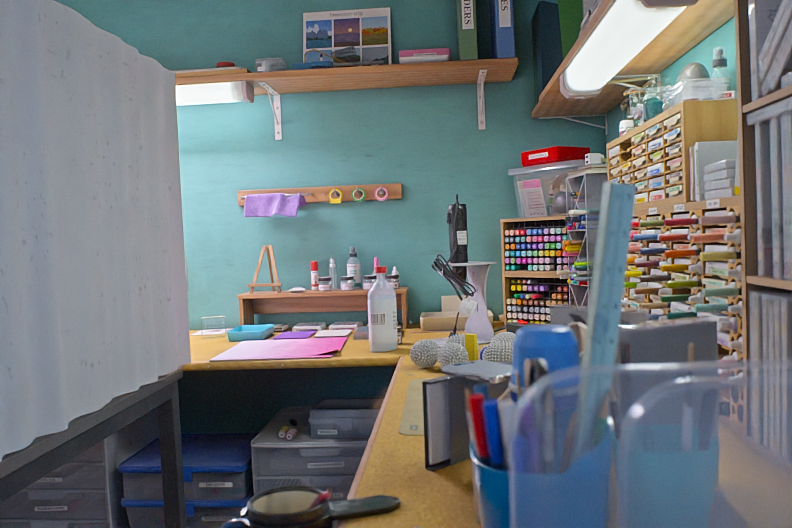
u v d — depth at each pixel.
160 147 1.544
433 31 2.310
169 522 1.657
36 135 1.053
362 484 0.826
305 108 2.350
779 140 0.796
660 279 1.235
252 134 2.366
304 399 2.395
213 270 2.396
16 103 1.018
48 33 1.113
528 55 2.292
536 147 2.304
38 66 1.059
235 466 1.833
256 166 2.370
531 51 2.291
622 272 0.488
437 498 0.772
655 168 1.295
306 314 2.381
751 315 0.889
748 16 0.881
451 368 0.898
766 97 0.817
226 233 2.388
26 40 1.038
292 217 2.370
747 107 0.870
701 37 1.370
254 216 2.313
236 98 2.150
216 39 2.360
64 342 1.137
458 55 2.286
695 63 1.271
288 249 2.375
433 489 0.801
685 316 1.085
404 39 2.317
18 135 1.022
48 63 1.111
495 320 2.338
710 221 0.927
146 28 2.375
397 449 0.959
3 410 0.963
